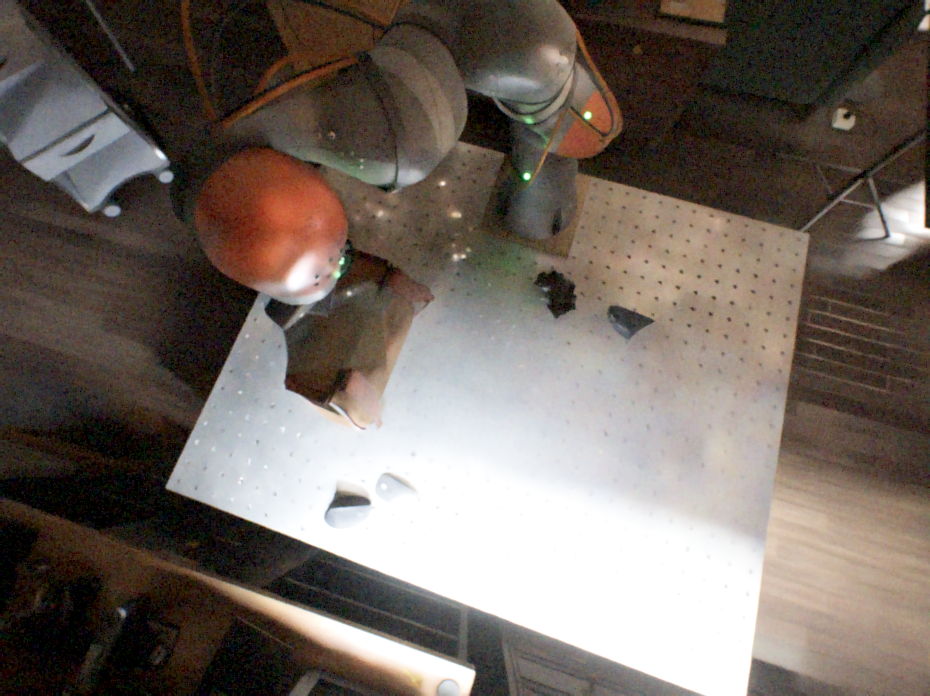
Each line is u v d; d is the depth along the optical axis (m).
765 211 2.138
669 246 1.267
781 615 1.680
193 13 2.571
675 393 1.154
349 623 0.960
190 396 1.963
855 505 1.777
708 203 1.304
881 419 1.864
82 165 2.155
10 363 2.024
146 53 2.497
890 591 1.693
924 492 1.784
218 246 0.368
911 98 2.292
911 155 2.201
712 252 1.259
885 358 1.933
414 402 1.165
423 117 0.451
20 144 1.764
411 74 0.444
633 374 1.171
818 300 2.011
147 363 2.008
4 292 2.120
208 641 0.944
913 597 1.686
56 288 2.119
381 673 0.920
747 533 1.061
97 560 0.992
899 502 1.776
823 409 1.881
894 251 2.066
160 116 2.346
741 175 2.194
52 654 0.944
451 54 0.506
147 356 2.017
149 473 1.878
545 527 1.075
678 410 1.143
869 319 1.982
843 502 1.781
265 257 0.357
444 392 1.170
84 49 2.516
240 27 2.532
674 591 1.032
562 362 1.196
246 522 1.540
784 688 1.618
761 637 1.663
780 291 1.223
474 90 0.613
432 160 0.490
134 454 1.900
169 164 2.169
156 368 2.001
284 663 0.920
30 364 2.020
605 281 1.243
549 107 0.734
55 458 1.556
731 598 1.025
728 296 1.222
